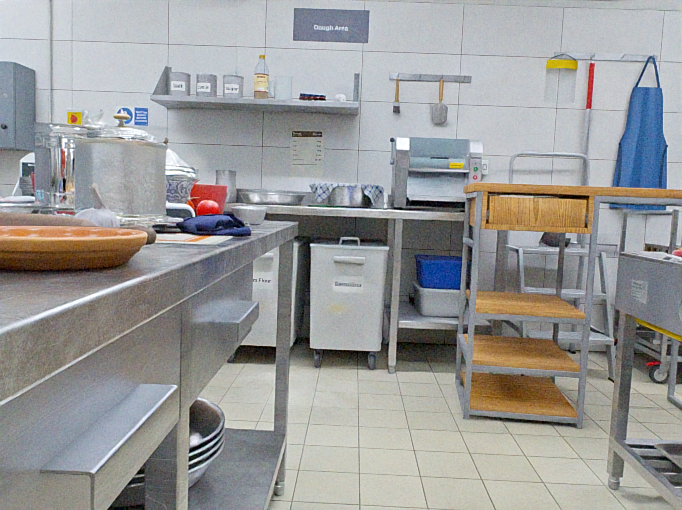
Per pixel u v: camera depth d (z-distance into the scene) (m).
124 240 0.493
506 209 2.336
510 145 3.590
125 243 0.495
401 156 3.174
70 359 0.343
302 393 2.673
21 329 0.291
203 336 0.701
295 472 1.897
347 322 3.033
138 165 0.903
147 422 0.422
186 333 0.624
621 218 3.612
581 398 2.365
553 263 3.647
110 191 0.890
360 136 3.608
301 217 3.662
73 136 1.075
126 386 0.464
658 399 2.797
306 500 1.723
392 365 3.029
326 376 2.947
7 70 3.394
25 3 3.589
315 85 3.588
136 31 3.586
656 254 1.764
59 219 0.633
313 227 3.666
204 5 3.562
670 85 3.535
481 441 2.209
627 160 3.548
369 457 2.031
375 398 2.646
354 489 1.801
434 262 3.121
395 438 2.204
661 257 1.731
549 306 2.483
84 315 0.359
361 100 3.590
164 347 0.555
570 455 2.116
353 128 3.605
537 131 3.578
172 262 0.562
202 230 0.937
